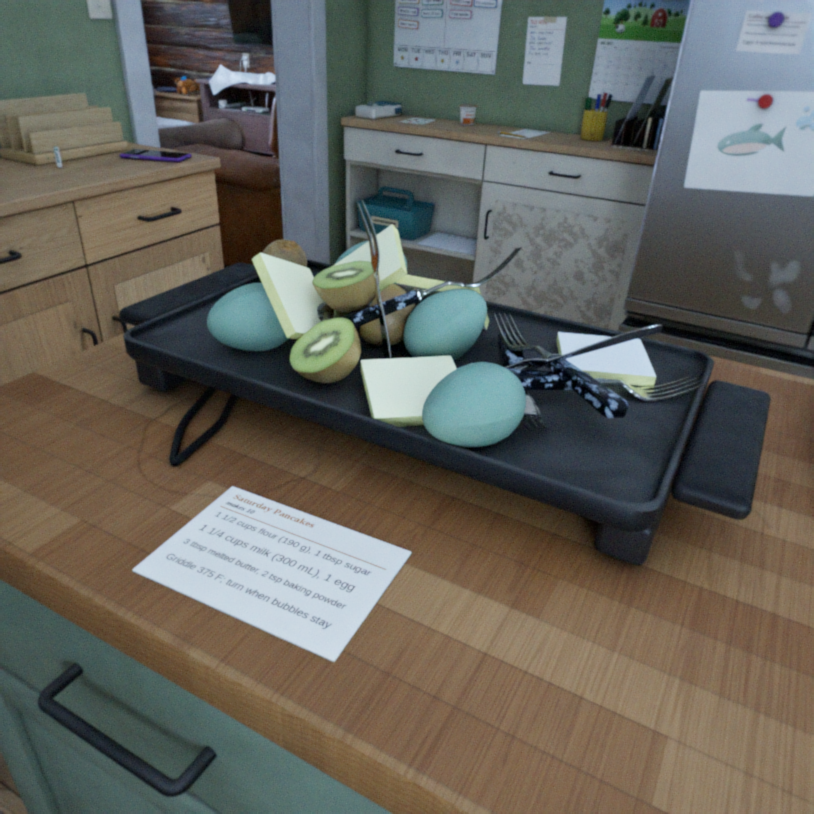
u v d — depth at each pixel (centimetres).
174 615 40.8
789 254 161.8
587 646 40.0
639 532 43.7
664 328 189.3
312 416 51.7
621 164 223.5
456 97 266.6
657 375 59.5
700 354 61.3
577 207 236.5
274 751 40.5
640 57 229.5
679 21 219.9
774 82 148.9
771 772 33.7
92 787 64.3
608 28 230.5
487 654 39.2
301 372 53.4
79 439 56.6
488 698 36.7
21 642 54.1
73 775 65.7
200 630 39.9
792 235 159.8
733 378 70.9
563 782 32.8
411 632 40.4
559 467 46.8
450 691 37.0
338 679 37.4
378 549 46.3
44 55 163.0
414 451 48.2
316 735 35.2
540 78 248.3
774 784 33.1
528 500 51.8
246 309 56.6
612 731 35.3
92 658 48.3
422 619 41.3
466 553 46.5
